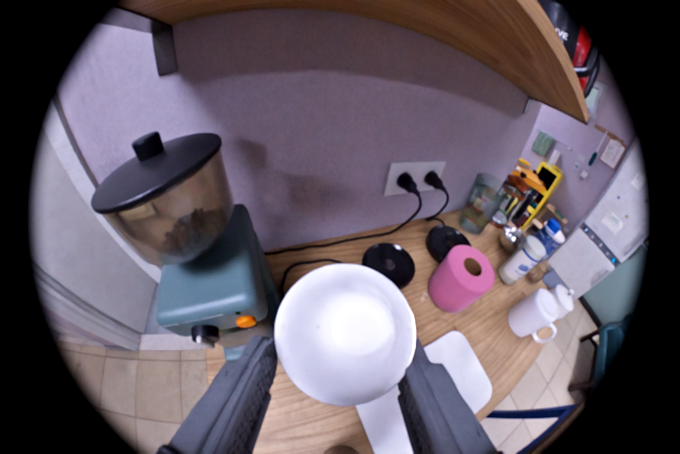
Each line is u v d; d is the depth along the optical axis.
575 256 1.012
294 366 0.079
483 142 0.405
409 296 0.346
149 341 0.749
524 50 0.105
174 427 0.419
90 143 0.125
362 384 0.071
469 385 0.202
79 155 0.119
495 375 0.206
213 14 0.113
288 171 0.308
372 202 0.424
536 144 1.602
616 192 0.556
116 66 0.093
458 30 0.139
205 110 0.195
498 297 0.332
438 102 0.295
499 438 0.415
